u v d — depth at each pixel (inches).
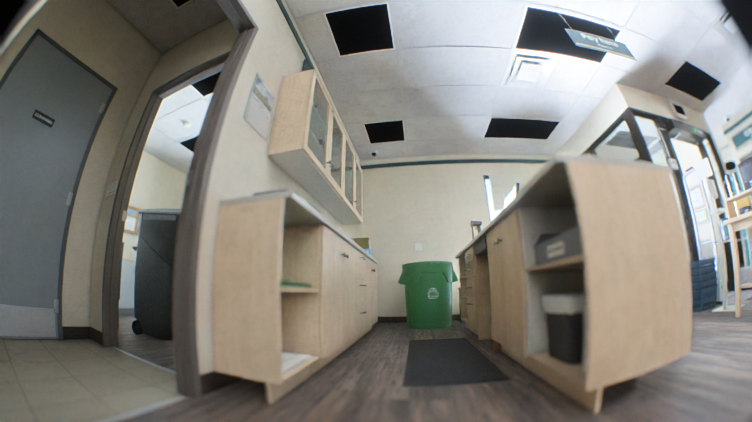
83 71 35.35
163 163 150.38
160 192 149.96
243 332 37.60
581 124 116.14
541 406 28.38
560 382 32.29
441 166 168.96
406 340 94.48
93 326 46.08
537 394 32.76
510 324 52.09
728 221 28.12
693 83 48.62
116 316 49.15
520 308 46.73
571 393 28.41
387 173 174.22
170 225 71.73
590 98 93.49
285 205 44.45
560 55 73.30
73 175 41.84
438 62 90.91
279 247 39.17
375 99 116.58
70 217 42.13
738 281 24.18
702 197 77.26
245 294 38.70
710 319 33.09
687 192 59.59
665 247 23.26
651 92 71.32
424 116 129.77
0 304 17.30
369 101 118.04
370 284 114.17
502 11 60.67
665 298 22.05
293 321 54.42
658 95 70.58
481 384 42.04
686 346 19.34
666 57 46.88
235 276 39.59
